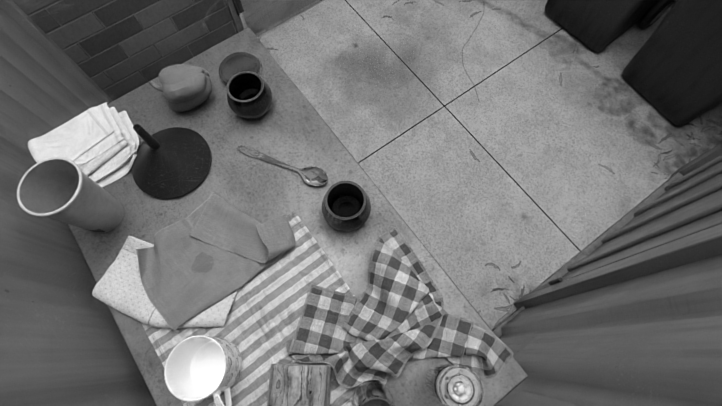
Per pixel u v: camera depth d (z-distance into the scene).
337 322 0.634
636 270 0.909
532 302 1.477
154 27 1.744
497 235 1.746
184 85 0.718
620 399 0.554
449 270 1.696
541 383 0.810
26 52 1.249
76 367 0.560
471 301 1.651
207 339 0.601
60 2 1.453
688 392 0.454
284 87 0.793
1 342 0.469
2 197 0.695
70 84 1.507
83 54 1.649
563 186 1.820
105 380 0.616
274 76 0.803
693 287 0.654
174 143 0.697
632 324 0.758
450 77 2.032
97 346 0.635
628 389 0.558
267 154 0.743
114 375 0.635
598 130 1.916
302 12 2.187
